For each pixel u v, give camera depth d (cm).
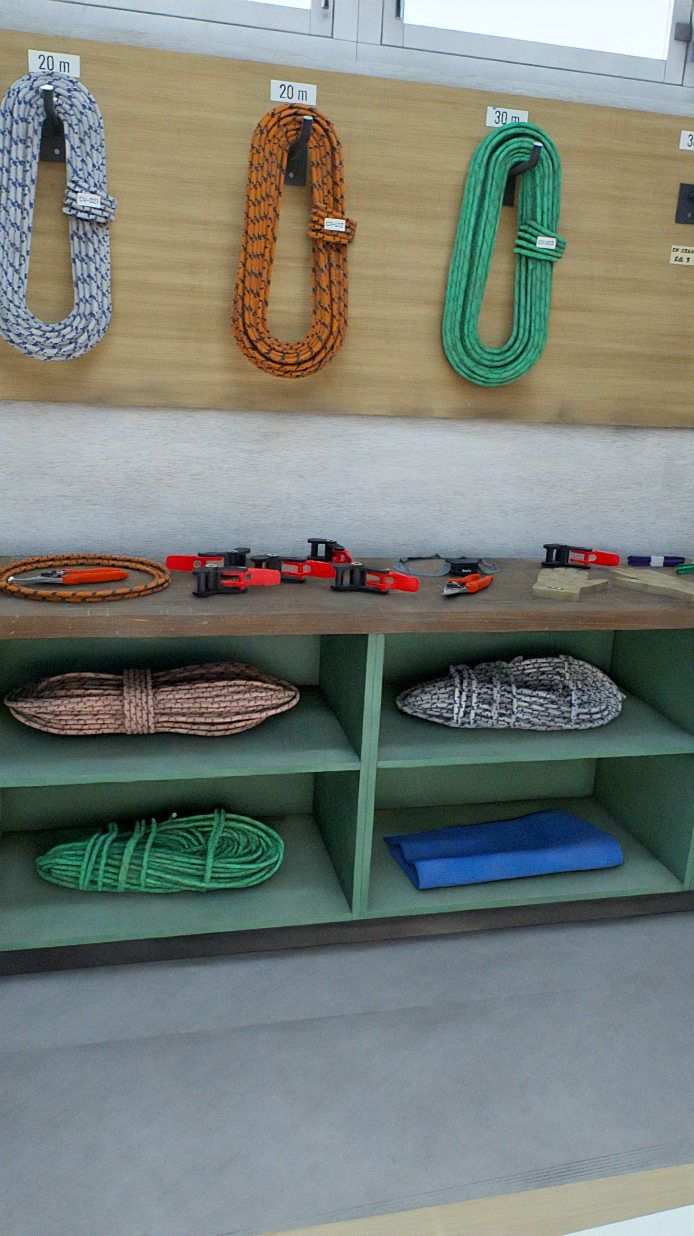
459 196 191.3
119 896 183.6
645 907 204.8
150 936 173.5
